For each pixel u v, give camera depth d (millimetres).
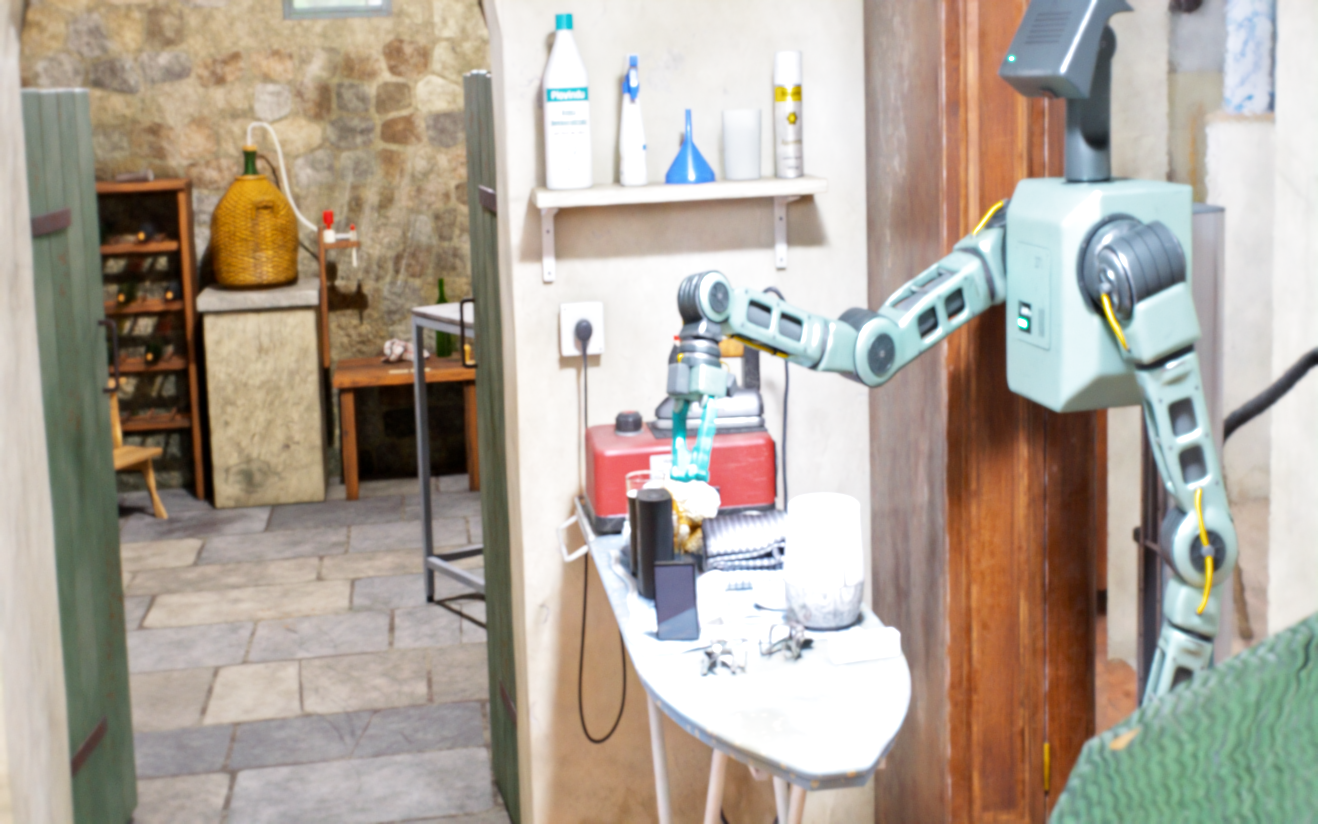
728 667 2474
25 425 3787
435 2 8275
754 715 2291
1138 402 2665
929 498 3244
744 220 3597
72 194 4275
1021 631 3185
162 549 7301
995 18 3038
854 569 2593
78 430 4261
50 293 4081
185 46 8134
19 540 3689
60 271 4161
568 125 3386
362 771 4908
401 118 8317
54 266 4117
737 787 3742
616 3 3504
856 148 3612
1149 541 2820
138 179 7968
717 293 2612
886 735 2208
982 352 3108
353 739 5142
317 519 7685
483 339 4486
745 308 2650
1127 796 575
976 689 3185
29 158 3963
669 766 3714
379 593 6562
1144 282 2457
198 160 8204
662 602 2583
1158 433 2565
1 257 3641
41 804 3777
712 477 3254
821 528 2573
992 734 3198
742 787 3744
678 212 3574
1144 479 2822
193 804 4732
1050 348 2664
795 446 3670
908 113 3265
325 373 8409
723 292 2619
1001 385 3120
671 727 3705
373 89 8284
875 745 2176
